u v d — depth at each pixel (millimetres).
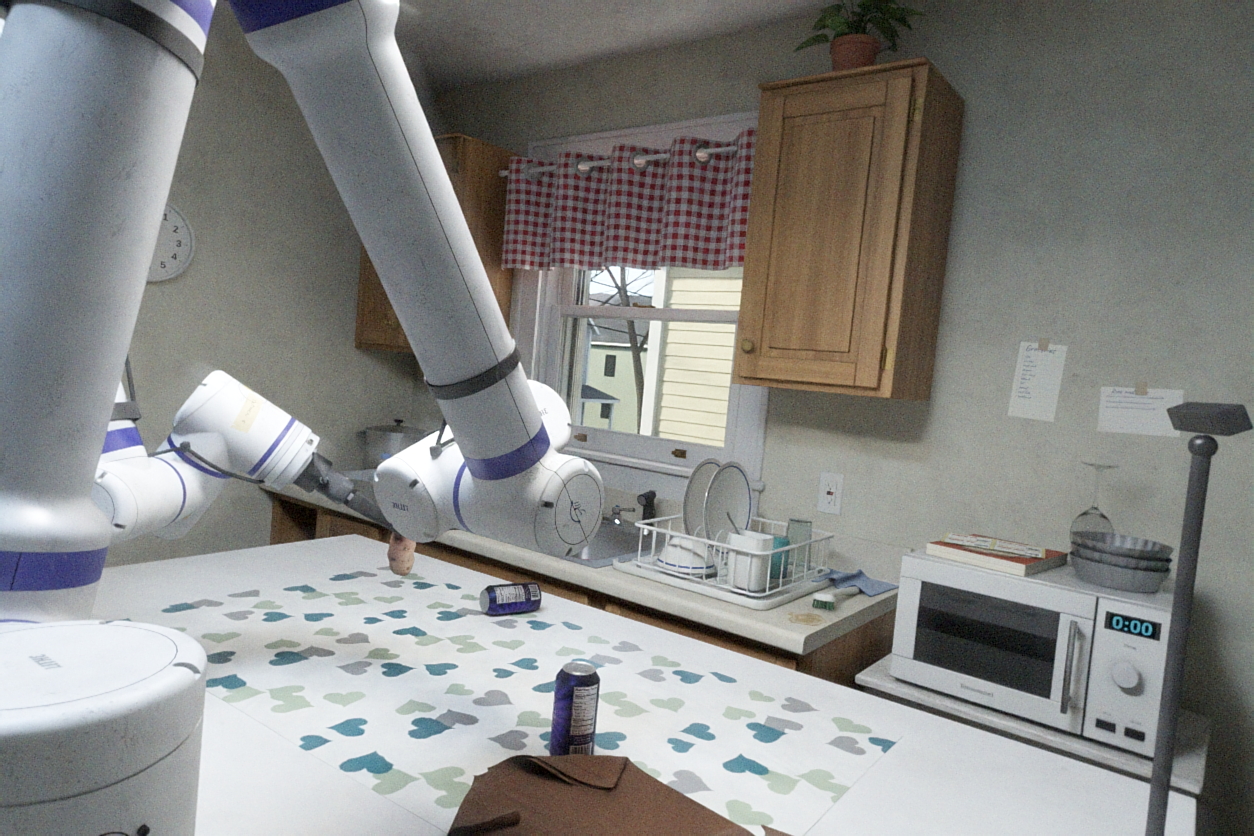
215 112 2642
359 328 3077
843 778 1092
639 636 1593
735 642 1750
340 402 3110
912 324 1922
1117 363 1844
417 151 629
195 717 469
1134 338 1825
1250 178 1707
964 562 1689
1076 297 1894
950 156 2003
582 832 907
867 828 977
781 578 1862
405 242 648
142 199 597
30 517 548
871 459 2184
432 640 1468
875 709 1339
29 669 445
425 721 1147
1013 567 1621
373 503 1188
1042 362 1934
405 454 867
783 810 997
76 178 560
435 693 1243
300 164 2885
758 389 2382
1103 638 1492
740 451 2417
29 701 409
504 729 1143
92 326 576
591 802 970
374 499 2592
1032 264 1951
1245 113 1714
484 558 2259
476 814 915
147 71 586
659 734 1171
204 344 2690
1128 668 1449
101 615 1458
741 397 2416
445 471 845
